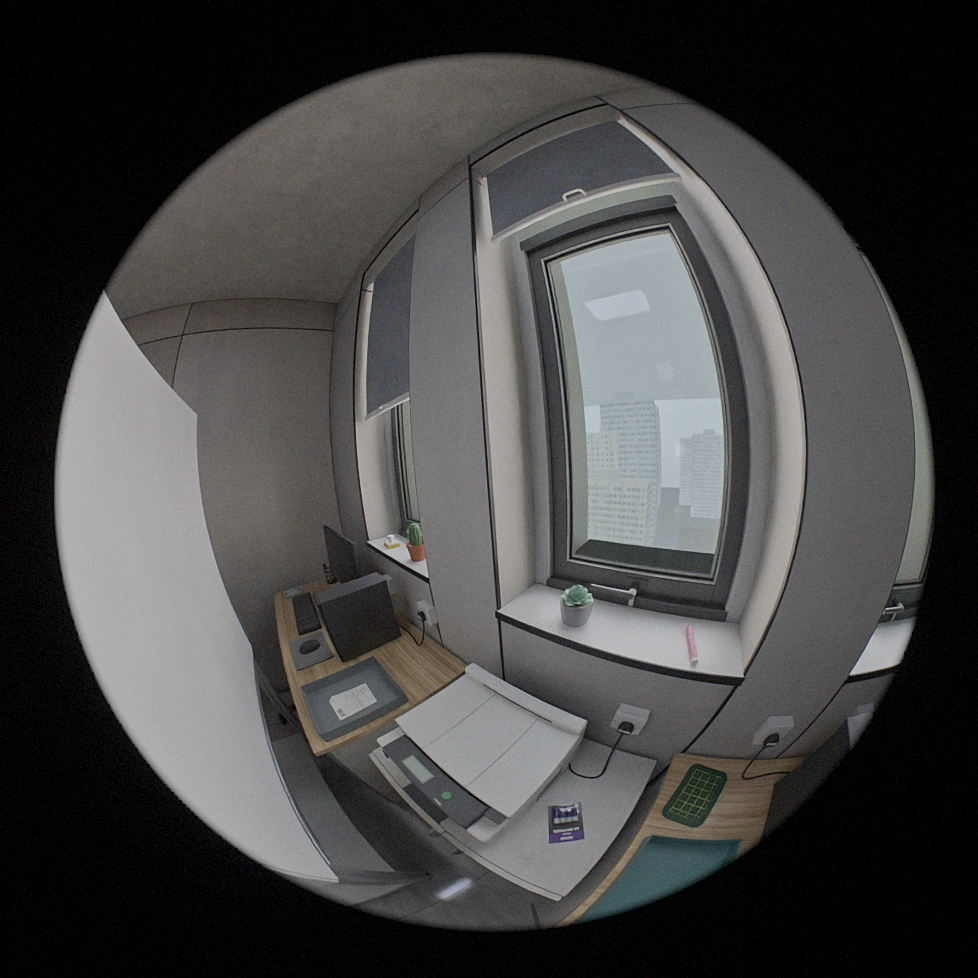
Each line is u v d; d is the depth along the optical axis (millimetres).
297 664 659
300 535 1440
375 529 1335
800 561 179
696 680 296
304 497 1463
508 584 679
